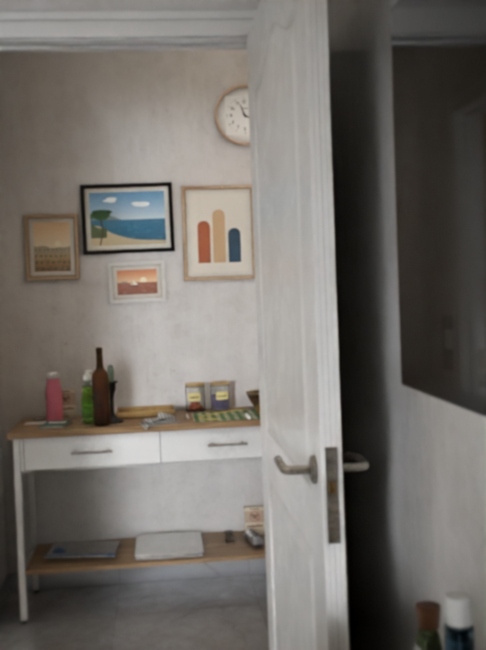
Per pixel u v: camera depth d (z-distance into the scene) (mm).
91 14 2338
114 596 3939
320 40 1510
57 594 3996
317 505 1588
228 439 3724
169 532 4059
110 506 4102
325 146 1517
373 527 1993
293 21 1672
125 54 4038
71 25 2339
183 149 4077
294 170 1692
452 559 1456
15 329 4032
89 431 3643
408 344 958
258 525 4040
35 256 4019
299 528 1812
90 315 4063
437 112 831
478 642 1353
